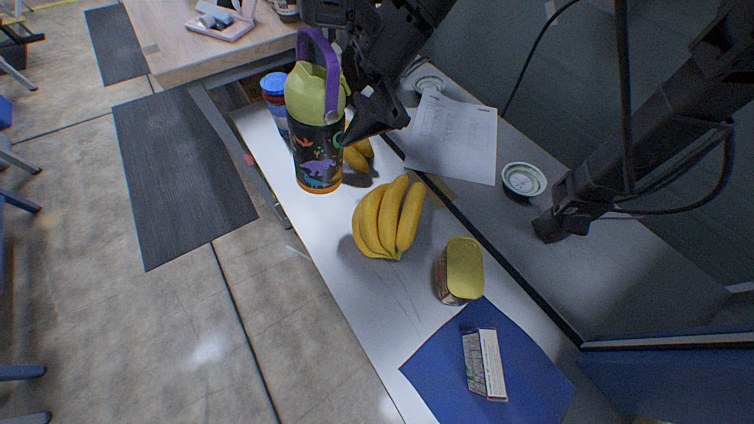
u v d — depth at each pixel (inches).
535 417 14.44
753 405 8.81
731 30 8.40
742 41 7.89
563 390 15.07
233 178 60.55
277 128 25.67
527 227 20.43
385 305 17.39
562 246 19.65
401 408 14.63
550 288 18.06
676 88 10.01
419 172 23.28
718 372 9.22
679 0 16.43
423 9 8.71
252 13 25.26
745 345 8.90
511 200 21.68
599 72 21.56
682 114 9.85
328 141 12.10
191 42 24.61
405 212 16.97
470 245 16.13
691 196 20.53
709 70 8.73
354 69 12.40
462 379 15.31
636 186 23.33
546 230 19.04
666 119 10.25
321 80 10.28
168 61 23.03
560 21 22.09
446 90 28.90
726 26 8.59
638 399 12.94
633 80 20.05
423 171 22.98
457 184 22.46
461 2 28.73
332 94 10.13
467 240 16.32
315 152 12.43
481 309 17.27
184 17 26.97
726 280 21.26
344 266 18.71
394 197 17.46
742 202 18.40
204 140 66.57
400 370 15.49
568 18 21.54
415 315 17.10
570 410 14.66
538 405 14.71
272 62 28.04
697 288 18.16
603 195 14.40
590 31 20.77
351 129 11.45
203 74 24.07
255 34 25.44
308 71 11.04
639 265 18.96
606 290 18.03
